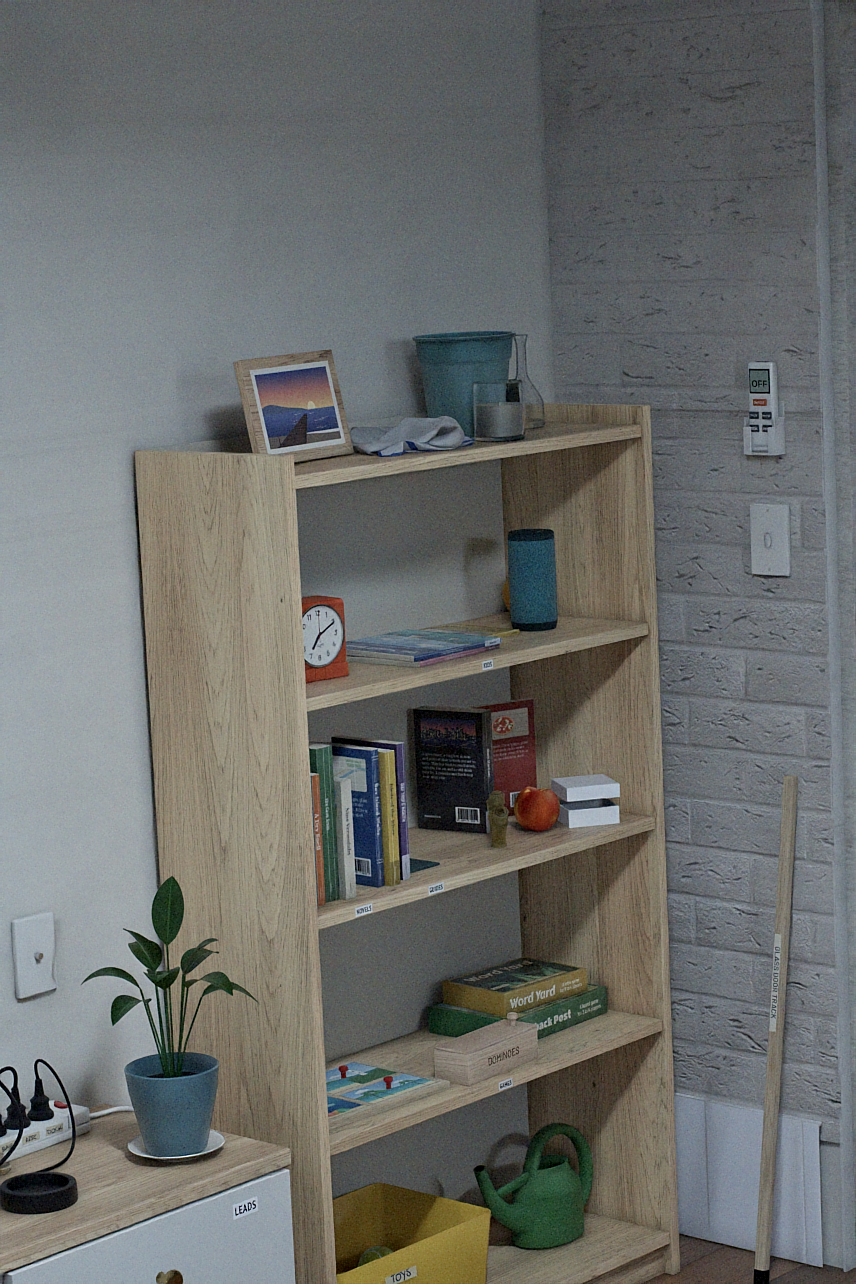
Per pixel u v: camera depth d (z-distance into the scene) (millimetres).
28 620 4519
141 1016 4738
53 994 4602
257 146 4800
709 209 5099
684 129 5110
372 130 4988
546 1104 5376
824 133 4959
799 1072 5225
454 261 5154
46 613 4544
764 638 5147
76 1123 4480
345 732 5001
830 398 5020
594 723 5185
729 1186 5348
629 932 5198
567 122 5268
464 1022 5105
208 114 4719
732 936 5278
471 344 4892
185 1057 4424
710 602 5210
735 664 5193
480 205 5193
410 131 5054
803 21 4926
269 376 4599
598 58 5205
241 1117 4678
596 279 5274
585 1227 5273
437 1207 5003
